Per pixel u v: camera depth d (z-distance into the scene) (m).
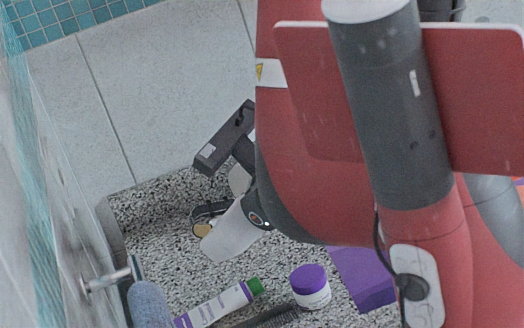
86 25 1.739
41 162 1.431
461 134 1.071
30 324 0.947
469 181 1.161
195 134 1.874
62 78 1.771
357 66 1.010
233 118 1.520
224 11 1.781
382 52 0.994
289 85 1.144
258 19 1.279
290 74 1.133
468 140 1.071
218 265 1.767
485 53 1.004
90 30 1.744
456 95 1.046
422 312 1.147
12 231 1.024
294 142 1.250
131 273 1.334
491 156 1.070
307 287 1.594
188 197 1.906
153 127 1.849
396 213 1.096
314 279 1.602
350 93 1.041
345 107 1.121
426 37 1.026
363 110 1.039
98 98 1.802
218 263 1.772
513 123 1.035
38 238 1.169
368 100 1.028
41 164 1.423
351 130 1.136
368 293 1.616
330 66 1.098
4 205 1.034
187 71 1.816
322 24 1.085
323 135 1.160
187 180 1.890
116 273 1.342
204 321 1.653
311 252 1.731
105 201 1.895
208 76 1.829
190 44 1.794
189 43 1.793
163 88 1.820
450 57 1.024
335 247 1.723
